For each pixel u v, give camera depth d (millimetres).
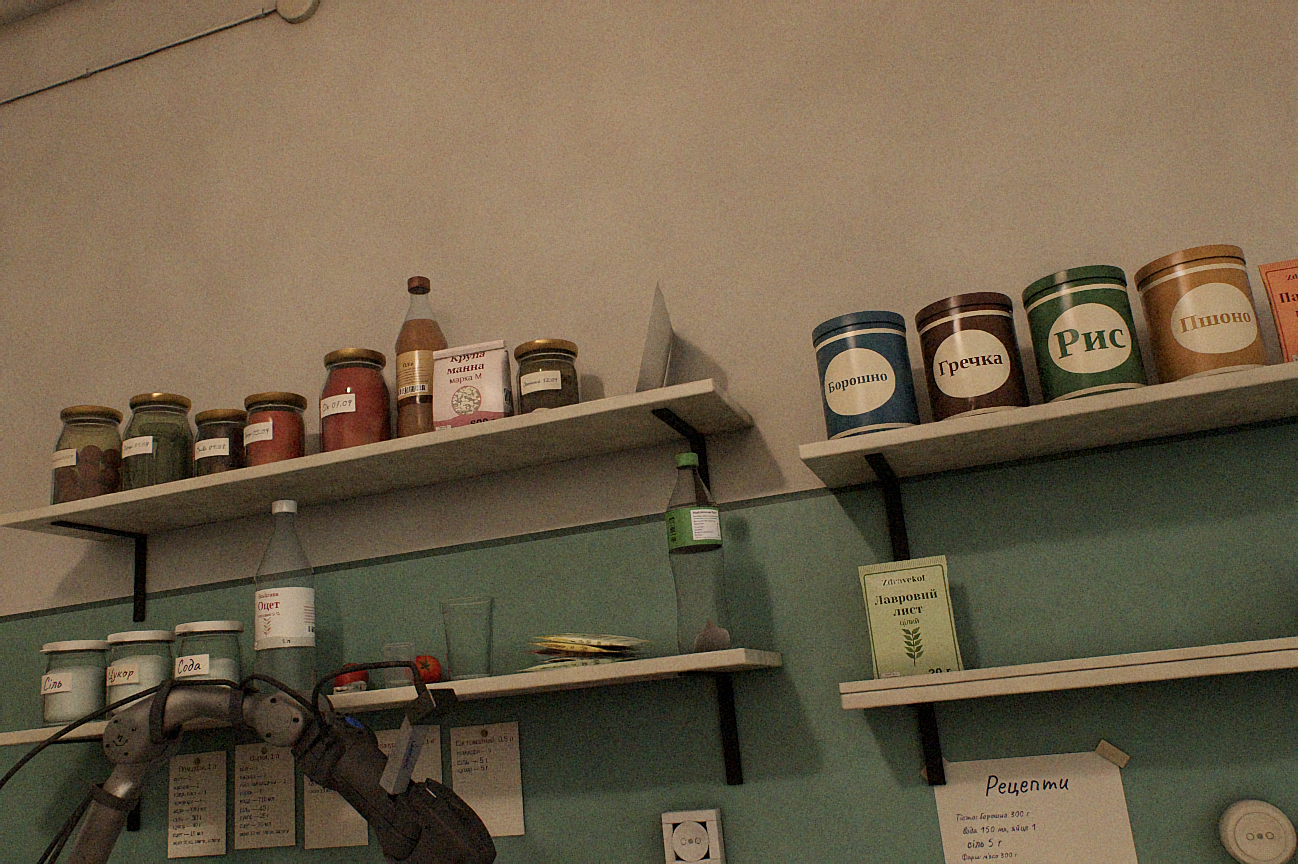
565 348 1463
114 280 1917
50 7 2126
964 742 1295
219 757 1628
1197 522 1263
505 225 1670
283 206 1825
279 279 1794
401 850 1174
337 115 1829
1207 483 1269
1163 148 1368
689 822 1355
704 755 1394
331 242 1775
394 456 1433
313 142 1834
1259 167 1326
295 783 1580
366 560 1622
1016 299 1388
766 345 1487
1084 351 1176
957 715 1304
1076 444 1288
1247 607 1228
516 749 1475
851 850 1311
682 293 1546
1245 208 1321
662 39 1649
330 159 1813
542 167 1670
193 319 1837
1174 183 1355
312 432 1705
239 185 1868
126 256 1920
